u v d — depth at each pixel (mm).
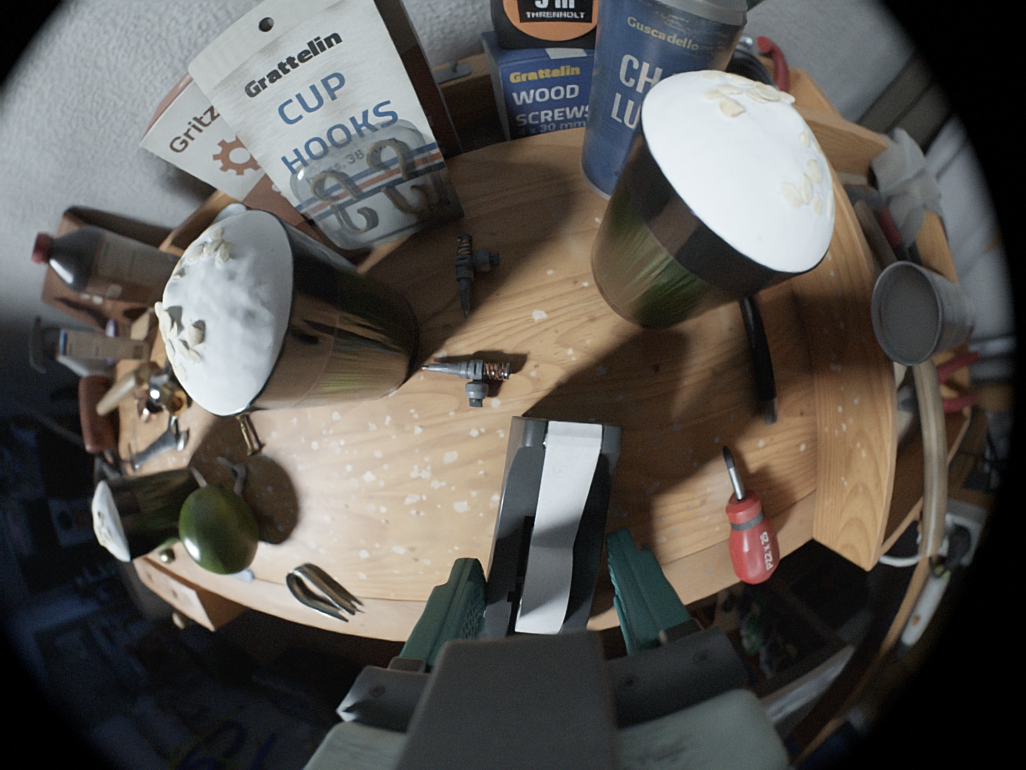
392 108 116
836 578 281
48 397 474
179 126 86
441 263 186
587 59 118
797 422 133
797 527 124
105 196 165
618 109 98
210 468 224
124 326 314
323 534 194
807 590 328
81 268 133
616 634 878
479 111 215
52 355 194
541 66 126
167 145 91
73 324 304
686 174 56
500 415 174
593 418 164
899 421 89
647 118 60
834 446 108
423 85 131
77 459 1265
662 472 154
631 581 83
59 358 212
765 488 136
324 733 726
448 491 178
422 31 177
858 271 74
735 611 587
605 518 126
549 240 174
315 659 1069
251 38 63
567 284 171
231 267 70
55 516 1594
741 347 147
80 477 1243
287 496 202
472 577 118
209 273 68
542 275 174
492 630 118
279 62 79
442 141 182
